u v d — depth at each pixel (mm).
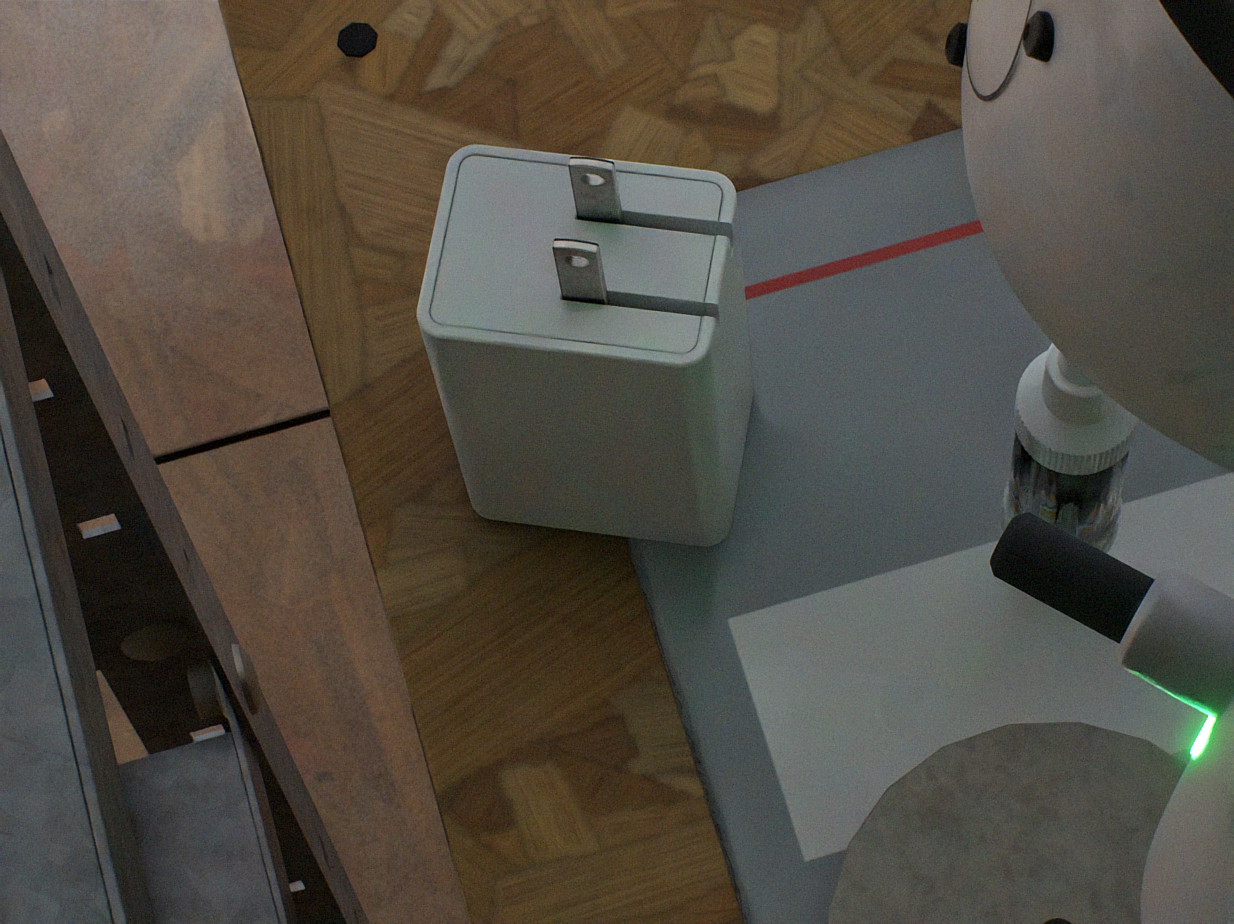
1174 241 234
